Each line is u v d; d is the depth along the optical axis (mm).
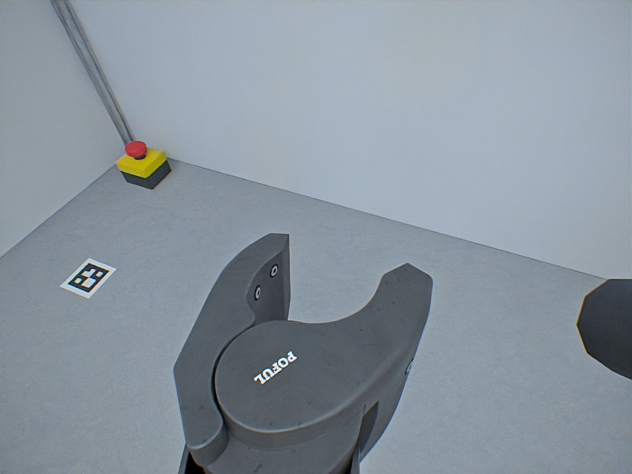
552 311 519
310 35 441
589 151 422
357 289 539
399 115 478
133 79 614
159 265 562
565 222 508
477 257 585
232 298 141
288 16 434
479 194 527
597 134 404
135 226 618
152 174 669
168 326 492
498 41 372
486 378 452
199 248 587
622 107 375
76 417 413
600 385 448
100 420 411
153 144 736
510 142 449
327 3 406
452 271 565
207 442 94
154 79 596
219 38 492
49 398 426
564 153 435
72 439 398
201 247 589
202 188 689
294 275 554
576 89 379
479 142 465
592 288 547
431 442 402
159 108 646
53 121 586
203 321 130
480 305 524
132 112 683
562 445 402
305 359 117
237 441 107
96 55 604
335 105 504
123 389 435
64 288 531
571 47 353
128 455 389
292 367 115
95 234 604
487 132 451
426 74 425
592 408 430
